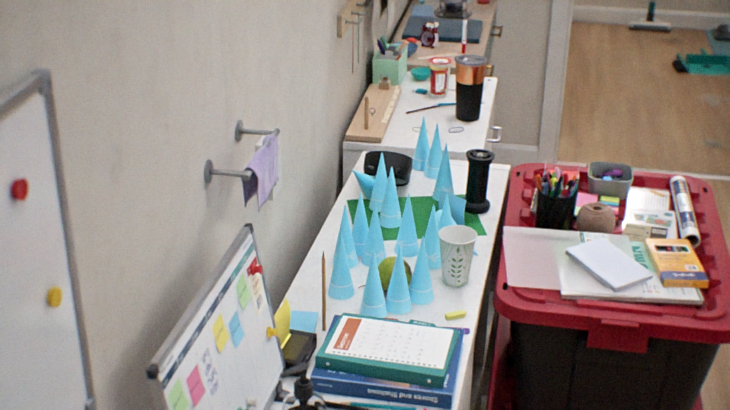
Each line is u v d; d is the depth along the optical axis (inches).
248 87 74.09
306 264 85.89
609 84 209.11
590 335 78.03
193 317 57.13
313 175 99.15
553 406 85.01
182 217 62.46
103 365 52.49
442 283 83.28
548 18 161.24
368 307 78.11
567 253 84.19
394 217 91.35
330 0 99.48
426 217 93.45
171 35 57.76
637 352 78.05
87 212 48.88
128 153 53.18
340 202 96.15
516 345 82.68
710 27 242.26
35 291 43.35
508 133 171.25
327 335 74.35
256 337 66.34
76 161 47.18
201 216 66.10
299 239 95.60
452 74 128.92
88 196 48.82
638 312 78.07
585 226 88.72
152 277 58.32
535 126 169.78
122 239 53.44
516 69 165.98
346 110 113.26
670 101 200.77
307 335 74.30
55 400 46.23
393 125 113.40
